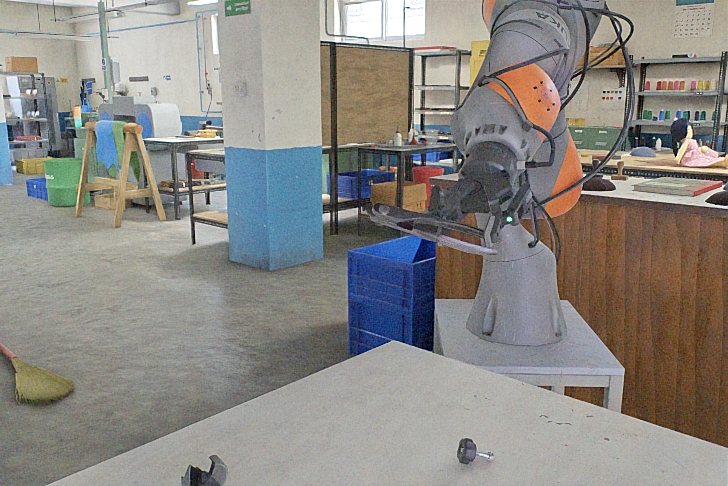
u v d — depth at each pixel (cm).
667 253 215.7
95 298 414.4
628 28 618.3
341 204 601.8
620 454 92.7
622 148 604.6
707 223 205.9
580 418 103.1
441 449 94.1
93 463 228.9
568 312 172.1
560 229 240.1
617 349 232.8
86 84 1349.1
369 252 321.7
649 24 605.1
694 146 364.8
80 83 1395.2
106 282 449.7
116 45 1267.1
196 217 552.0
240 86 460.3
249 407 106.8
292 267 488.2
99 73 1331.4
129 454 92.9
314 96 485.0
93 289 433.5
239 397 278.7
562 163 141.6
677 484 85.6
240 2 450.3
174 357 321.2
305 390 112.9
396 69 631.0
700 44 579.1
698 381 215.6
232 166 488.0
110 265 494.4
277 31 450.9
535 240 146.5
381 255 328.8
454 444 95.4
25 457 232.8
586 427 100.3
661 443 95.7
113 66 798.3
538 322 149.2
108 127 654.4
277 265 482.6
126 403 273.4
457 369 121.5
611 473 88.1
